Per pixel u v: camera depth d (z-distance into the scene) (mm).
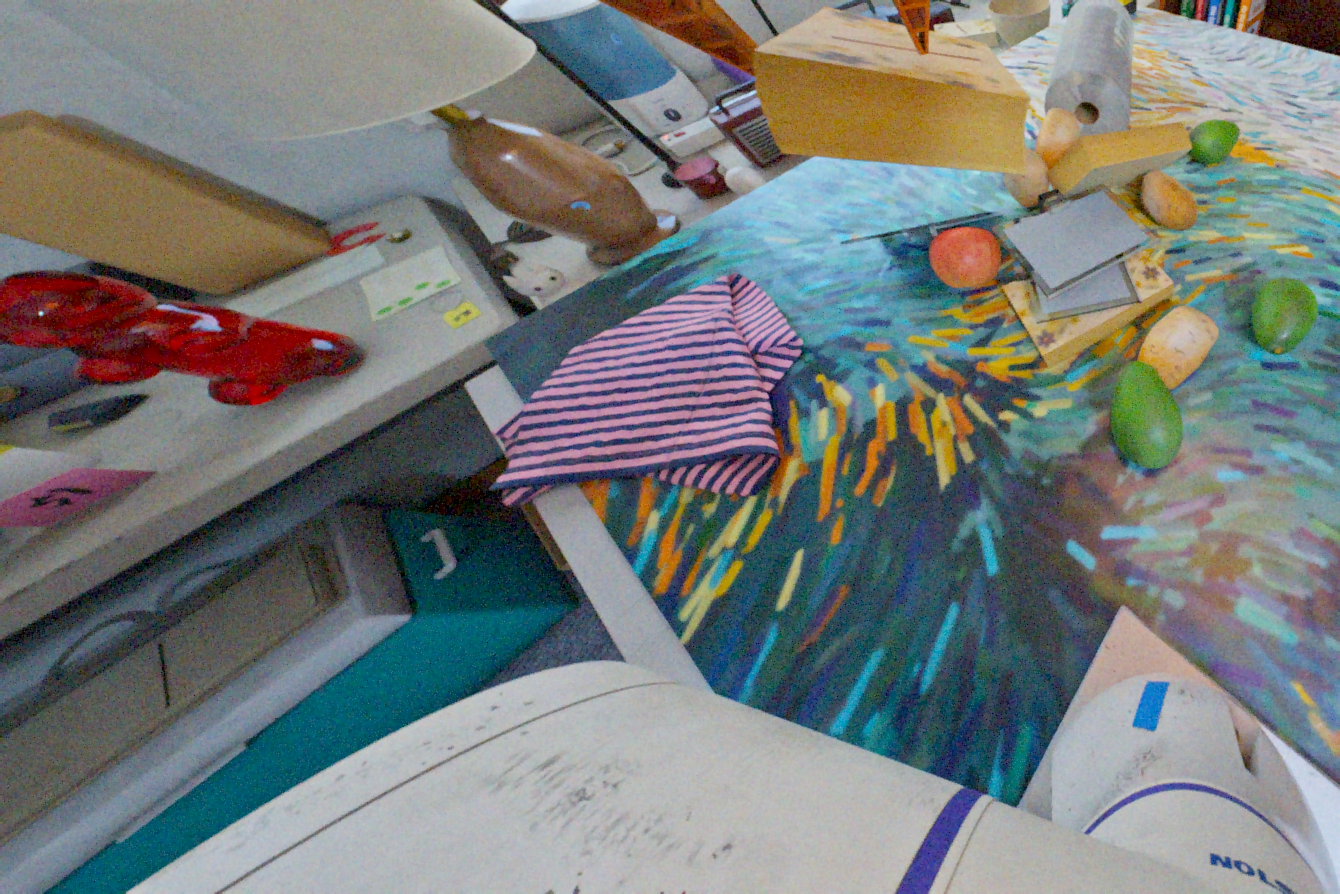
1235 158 678
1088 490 379
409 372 607
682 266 538
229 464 530
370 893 92
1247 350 466
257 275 703
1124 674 296
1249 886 135
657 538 356
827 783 130
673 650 314
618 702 141
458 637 841
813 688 300
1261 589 335
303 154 753
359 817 102
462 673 879
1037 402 429
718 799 118
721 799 118
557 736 125
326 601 721
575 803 111
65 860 586
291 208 766
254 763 691
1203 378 445
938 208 605
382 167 820
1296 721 290
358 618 719
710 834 110
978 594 333
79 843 589
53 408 574
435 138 852
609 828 108
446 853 99
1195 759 216
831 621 323
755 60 154
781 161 910
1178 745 226
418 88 465
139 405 576
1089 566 344
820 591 334
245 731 667
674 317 471
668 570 342
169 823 647
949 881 111
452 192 898
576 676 148
